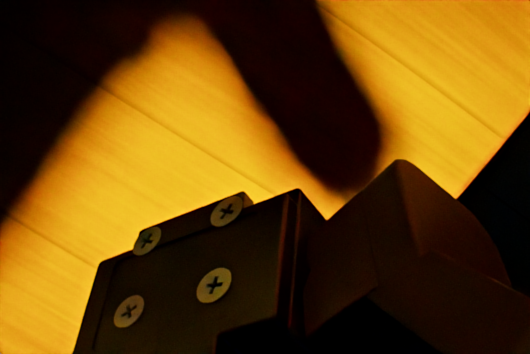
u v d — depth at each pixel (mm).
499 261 77
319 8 173
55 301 208
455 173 191
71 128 186
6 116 184
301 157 189
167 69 179
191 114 184
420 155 189
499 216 1183
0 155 189
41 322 212
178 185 192
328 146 188
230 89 182
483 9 172
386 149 188
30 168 191
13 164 190
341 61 178
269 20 174
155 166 190
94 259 202
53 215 196
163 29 175
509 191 1164
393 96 182
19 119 185
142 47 177
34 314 210
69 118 185
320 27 175
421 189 73
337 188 193
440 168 190
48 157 189
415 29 175
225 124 185
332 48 177
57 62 178
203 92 182
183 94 182
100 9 173
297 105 183
